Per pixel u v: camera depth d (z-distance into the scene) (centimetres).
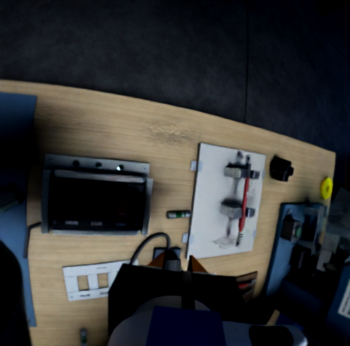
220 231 48.5
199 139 45.7
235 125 49.4
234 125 49.2
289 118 186.9
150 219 42.7
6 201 29.7
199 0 140.0
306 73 197.0
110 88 121.8
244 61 160.5
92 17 111.9
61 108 34.4
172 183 44.0
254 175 44.5
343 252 88.6
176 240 45.4
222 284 17.1
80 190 31.7
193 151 45.4
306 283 55.3
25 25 96.3
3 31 91.3
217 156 46.5
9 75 97.2
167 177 43.5
